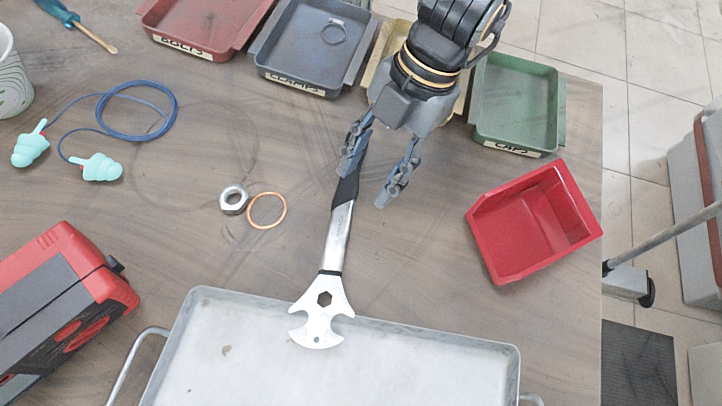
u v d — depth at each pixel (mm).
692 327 1492
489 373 555
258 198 604
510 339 585
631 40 2199
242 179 612
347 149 540
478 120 752
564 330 607
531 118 783
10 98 557
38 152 551
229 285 541
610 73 2043
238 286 543
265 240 578
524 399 522
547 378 570
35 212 531
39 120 588
